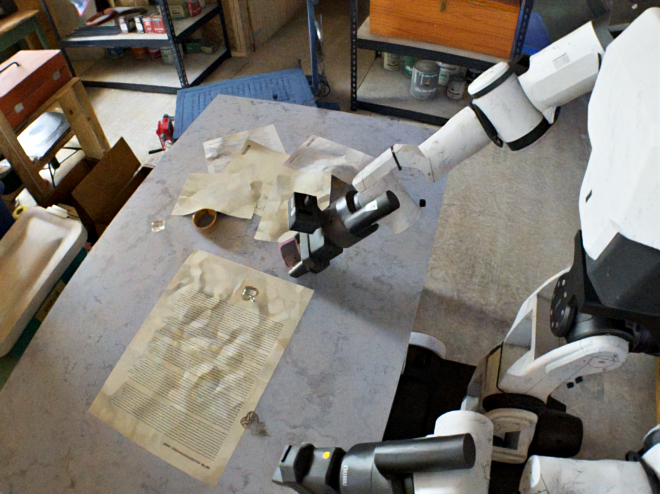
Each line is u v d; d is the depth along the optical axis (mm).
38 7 2926
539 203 2042
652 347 524
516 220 1974
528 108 579
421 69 2357
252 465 637
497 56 2017
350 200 733
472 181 2142
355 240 760
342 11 3565
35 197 1554
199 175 1062
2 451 621
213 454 647
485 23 1897
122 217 982
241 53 3022
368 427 675
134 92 2824
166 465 632
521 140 600
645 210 291
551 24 3552
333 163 1052
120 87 2827
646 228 296
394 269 871
